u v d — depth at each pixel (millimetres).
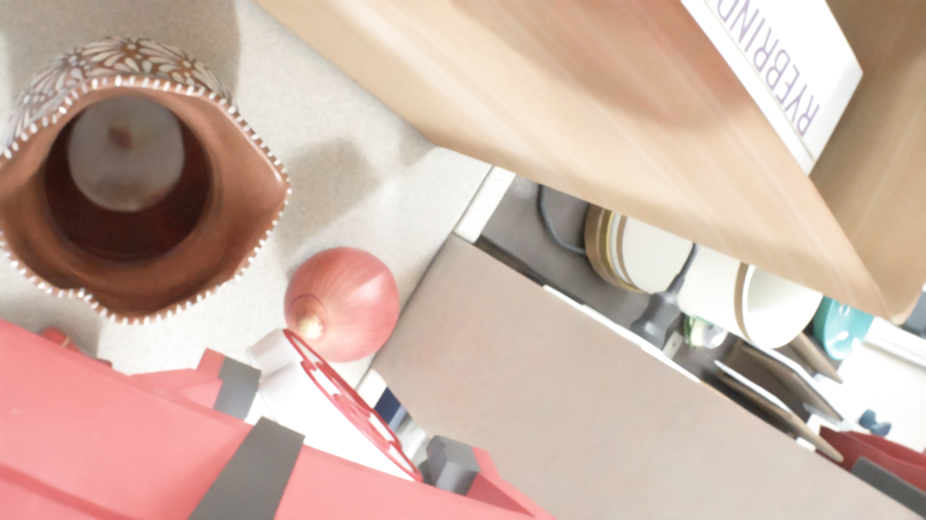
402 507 109
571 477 313
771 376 916
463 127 348
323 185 436
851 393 933
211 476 92
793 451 238
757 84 196
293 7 331
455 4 188
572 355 350
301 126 419
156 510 79
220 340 433
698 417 277
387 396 1201
